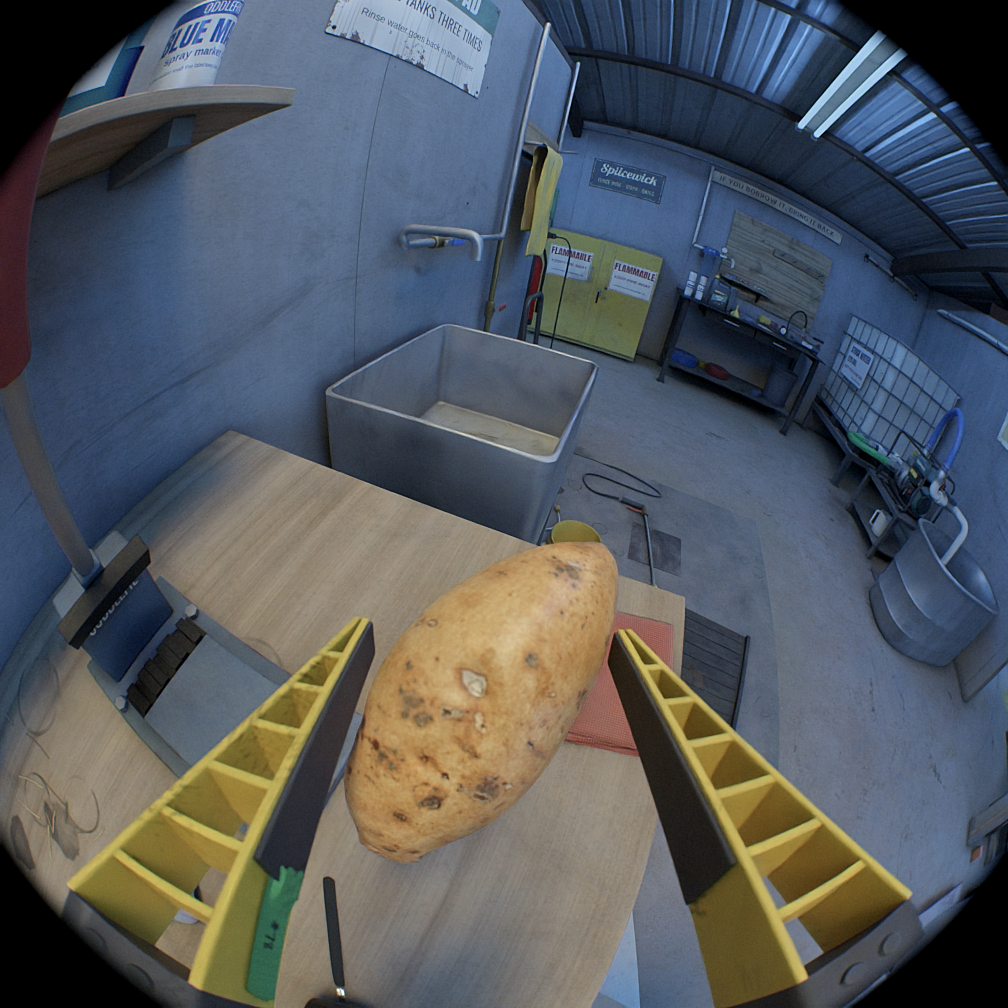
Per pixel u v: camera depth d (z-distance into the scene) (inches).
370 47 11.85
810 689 51.58
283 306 20.94
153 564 12.86
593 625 3.79
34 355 6.25
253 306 18.57
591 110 95.98
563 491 79.92
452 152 28.35
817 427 145.40
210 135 7.43
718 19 22.82
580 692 3.63
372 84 14.98
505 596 3.67
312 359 26.02
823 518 92.94
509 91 29.30
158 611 10.32
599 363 140.88
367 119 17.24
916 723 43.30
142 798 6.22
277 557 14.85
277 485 17.88
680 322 124.37
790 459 116.50
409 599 14.73
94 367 10.00
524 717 3.20
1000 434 48.48
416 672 3.34
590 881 7.95
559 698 3.38
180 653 9.29
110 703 7.99
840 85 20.23
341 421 27.56
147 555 8.19
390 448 27.56
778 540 80.94
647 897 28.25
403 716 3.17
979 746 31.29
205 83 4.09
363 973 4.55
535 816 9.54
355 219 22.84
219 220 13.00
